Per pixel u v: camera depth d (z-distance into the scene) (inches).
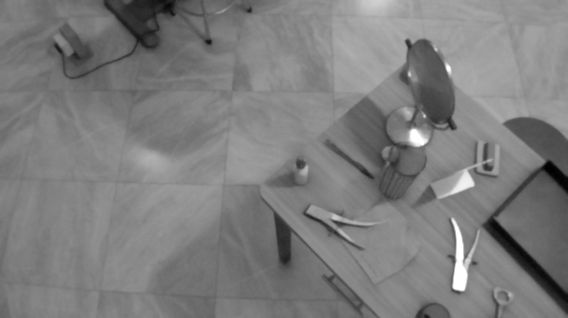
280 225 53.23
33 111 83.78
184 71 87.08
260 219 74.78
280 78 86.19
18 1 96.14
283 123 82.16
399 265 42.11
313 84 85.59
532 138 59.83
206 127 81.93
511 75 86.46
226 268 71.42
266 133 81.35
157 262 71.80
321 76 86.33
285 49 89.03
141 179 77.80
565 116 82.56
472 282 41.37
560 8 94.20
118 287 70.06
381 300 40.86
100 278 70.63
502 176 45.83
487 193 45.08
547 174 45.69
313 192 45.32
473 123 48.45
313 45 89.40
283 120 82.42
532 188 45.06
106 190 76.97
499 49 89.11
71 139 81.14
